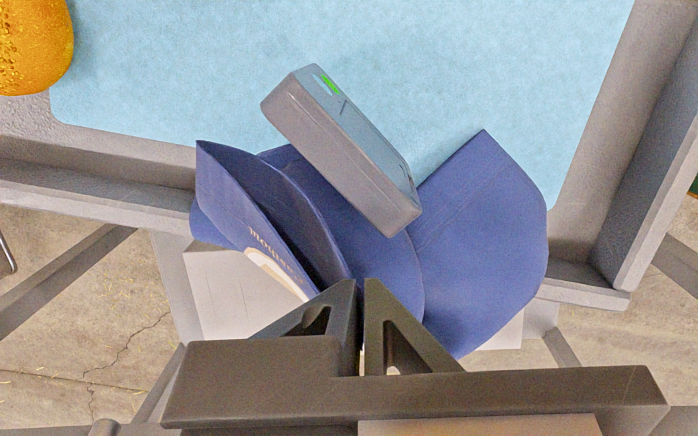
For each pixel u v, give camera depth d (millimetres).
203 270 826
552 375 74
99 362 1334
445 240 221
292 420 74
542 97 222
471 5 206
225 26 212
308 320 110
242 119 230
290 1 207
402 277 211
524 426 71
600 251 247
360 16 209
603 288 232
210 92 225
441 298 235
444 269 221
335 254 149
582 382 73
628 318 1223
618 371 74
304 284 168
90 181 235
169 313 1256
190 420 75
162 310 1253
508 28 210
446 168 225
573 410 71
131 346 1307
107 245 736
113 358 1327
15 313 546
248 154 178
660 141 215
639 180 225
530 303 955
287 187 173
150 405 861
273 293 842
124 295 1236
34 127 239
